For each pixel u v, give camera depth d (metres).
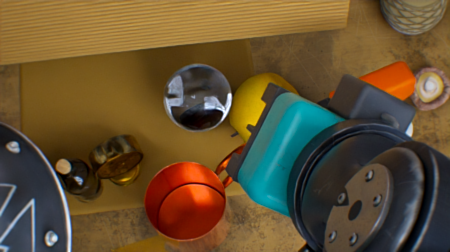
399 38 1.032
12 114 1.032
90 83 1.039
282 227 0.957
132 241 0.963
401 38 1.031
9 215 0.739
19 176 0.763
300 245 0.948
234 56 1.038
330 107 0.423
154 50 1.049
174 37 0.777
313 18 0.763
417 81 0.988
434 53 1.021
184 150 0.998
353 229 0.295
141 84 1.033
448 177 0.284
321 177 0.341
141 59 1.045
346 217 0.305
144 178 0.990
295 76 1.023
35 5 0.696
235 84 1.024
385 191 0.288
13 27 0.729
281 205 0.387
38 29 0.738
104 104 1.027
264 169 0.383
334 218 0.313
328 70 1.023
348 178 0.322
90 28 0.745
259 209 0.967
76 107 1.028
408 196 0.281
